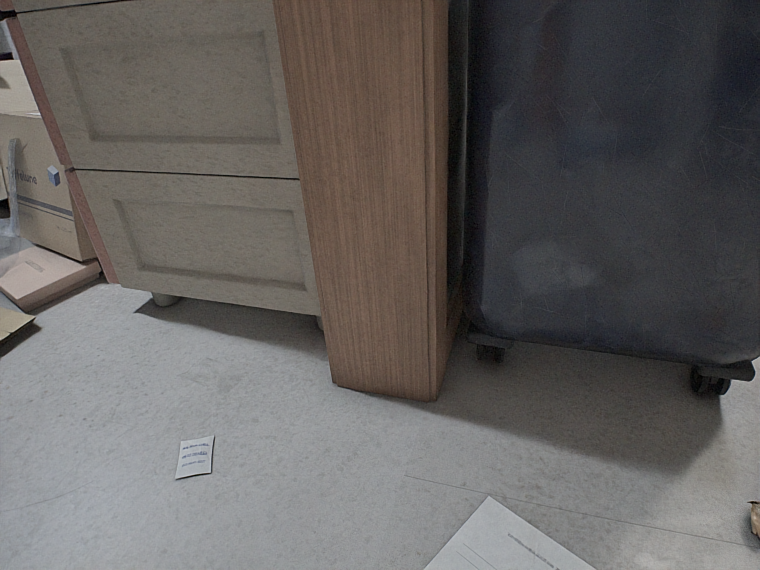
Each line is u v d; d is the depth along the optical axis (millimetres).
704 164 431
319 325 754
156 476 550
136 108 621
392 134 447
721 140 417
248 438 590
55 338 784
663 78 406
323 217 518
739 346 513
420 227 490
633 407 591
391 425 594
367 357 609
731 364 536
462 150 661
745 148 414
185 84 582
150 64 581
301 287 693
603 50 408
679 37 386
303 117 464
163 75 584
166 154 634
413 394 620
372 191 484
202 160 623
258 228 666
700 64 392
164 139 628
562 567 438
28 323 796
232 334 765
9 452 589
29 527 501
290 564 458
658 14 383
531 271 541
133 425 617
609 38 402
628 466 523
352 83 433
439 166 474
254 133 590
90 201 723
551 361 670
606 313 540
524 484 515
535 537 464
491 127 473
